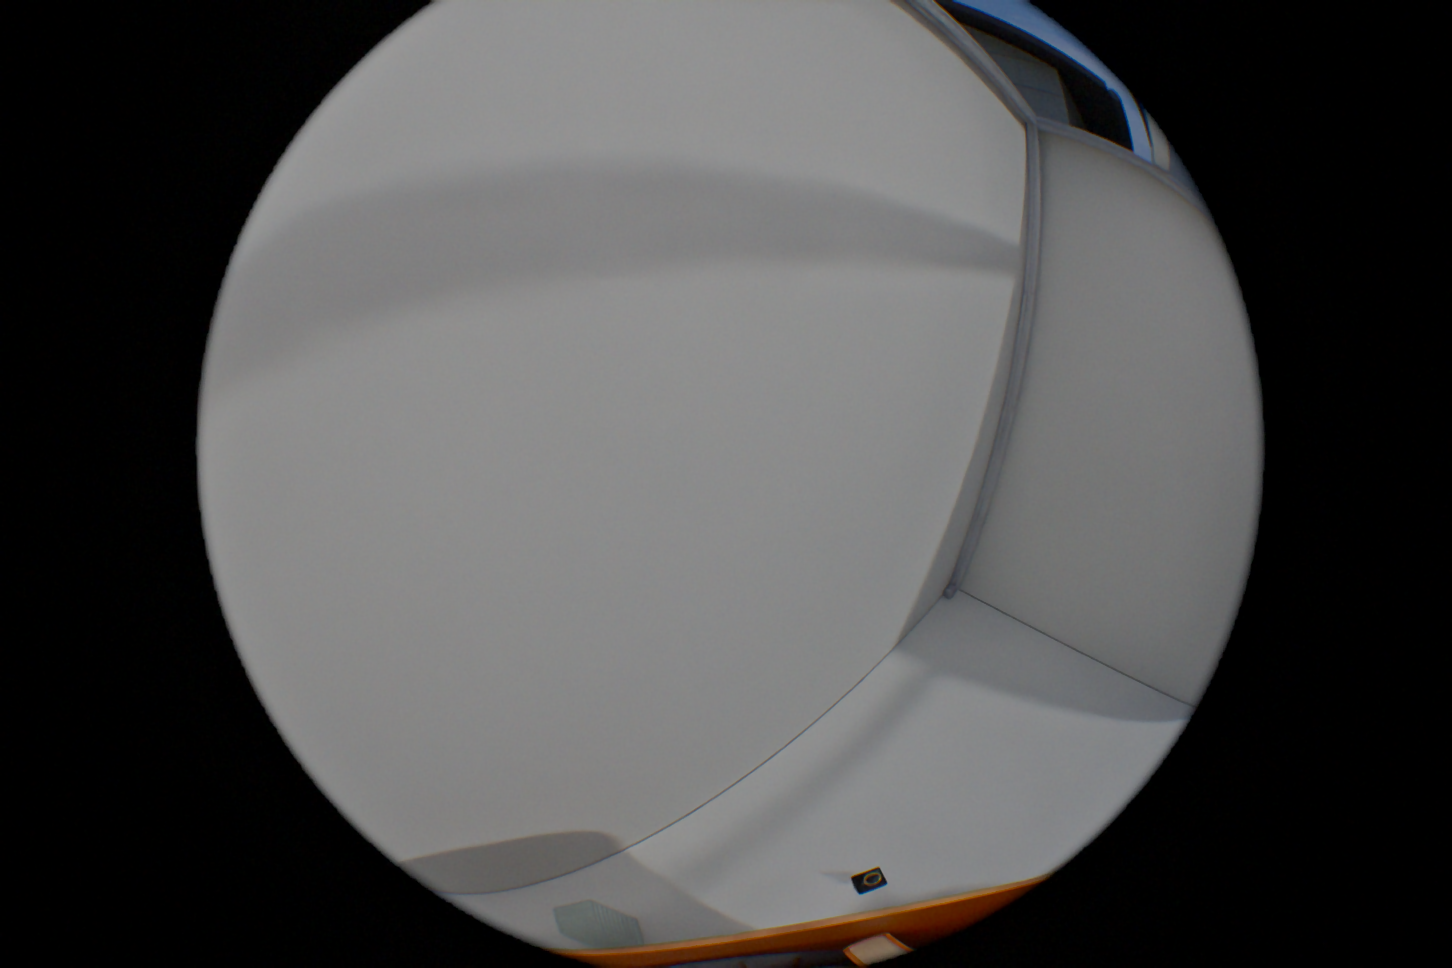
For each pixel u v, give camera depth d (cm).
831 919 12.4
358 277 11.6
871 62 23.7
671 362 22.8
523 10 10.1
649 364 21.9
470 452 17.3
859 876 35.5
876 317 33.5
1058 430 64.0
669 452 24.7
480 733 21.4
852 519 41.8
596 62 13.9
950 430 52.6
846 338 31.8
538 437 19.3
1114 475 57.3
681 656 31.7
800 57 20.1
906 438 44.1
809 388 30.8
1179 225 34.0
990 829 37.8
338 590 13.9
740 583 33.2
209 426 6.8
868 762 52.9
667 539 26.7
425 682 18.1
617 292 19.4
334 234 10.1
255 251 6.9
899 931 14.4
